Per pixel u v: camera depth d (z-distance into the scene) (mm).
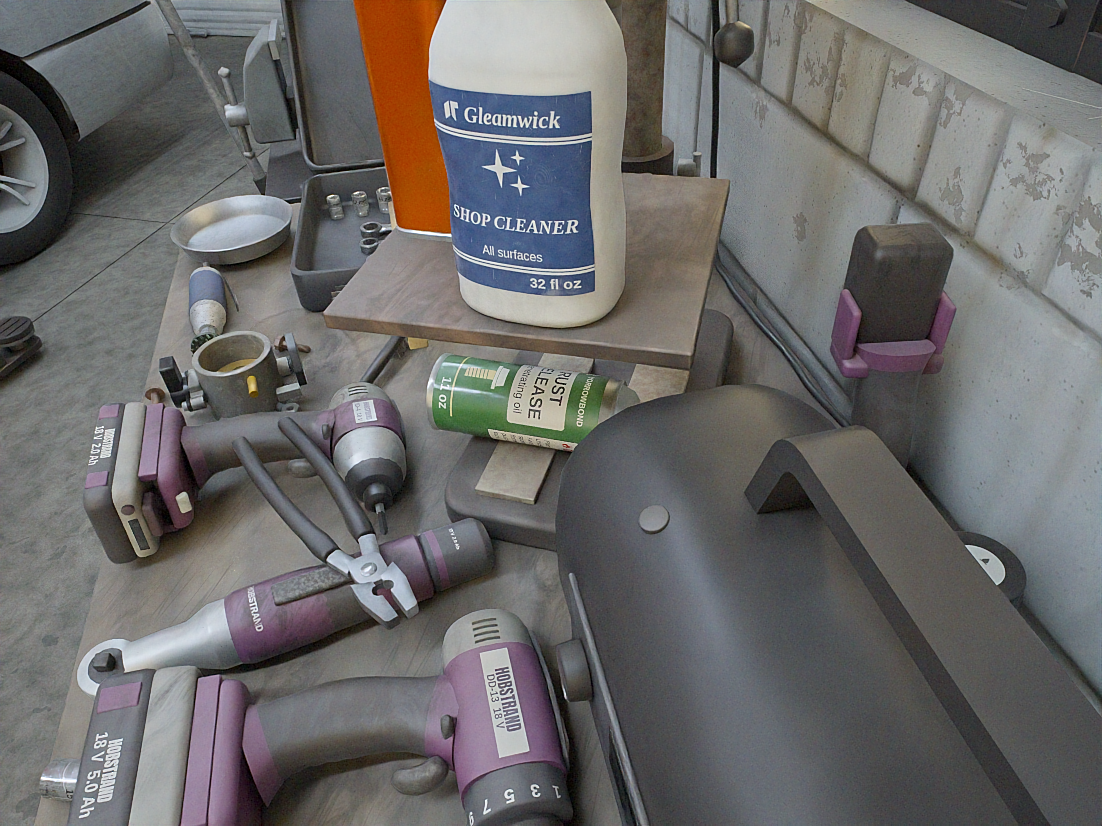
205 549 645
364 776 497
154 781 422
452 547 576
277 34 1160
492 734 449
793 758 295
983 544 514
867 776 286
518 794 424
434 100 396
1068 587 511
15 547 1829
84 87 2966
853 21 633
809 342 790
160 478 606
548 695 484
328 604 548
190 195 3235
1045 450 508
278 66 1180
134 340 2453
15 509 1922
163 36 3365
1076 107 478
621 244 448
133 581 624
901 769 287
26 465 2041
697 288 482
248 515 671
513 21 357
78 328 2521
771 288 851
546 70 361
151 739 439
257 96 1169
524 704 463
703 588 356
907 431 521
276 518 667
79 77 2940
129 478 593
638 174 608
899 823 273
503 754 439
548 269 427
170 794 417
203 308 860
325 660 561
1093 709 233
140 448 625
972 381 564
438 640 569
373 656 562
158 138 3734
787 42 722
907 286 491
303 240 951
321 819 478
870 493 301
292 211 1013
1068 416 484
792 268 796
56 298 2668
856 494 301
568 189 398
